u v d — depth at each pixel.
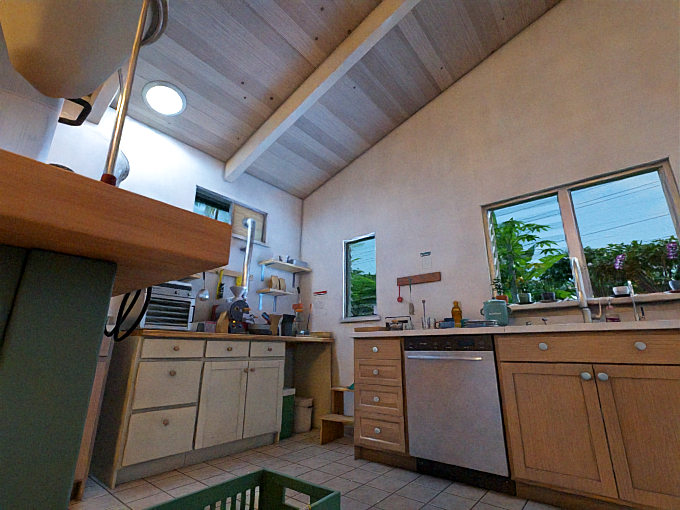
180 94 2.748
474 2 2.640
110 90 2.418
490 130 2.930
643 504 1.453
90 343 0.293
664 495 1.407
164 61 2.514
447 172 3.110
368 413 2.388
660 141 2.161
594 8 2.604
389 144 3.647
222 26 2.392
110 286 0.313
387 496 1.805
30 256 0.273
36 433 0.257
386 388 2.341
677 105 2.147
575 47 2.630
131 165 2.780
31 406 0.257
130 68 0.308
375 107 3.330
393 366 2.353
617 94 2.375
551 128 2.608
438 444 2.027
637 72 2.327
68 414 0.273
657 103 2.216
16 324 0.259
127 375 2.089
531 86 2.785
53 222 0.229
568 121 2.541
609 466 1.533
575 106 2.533
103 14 0.363
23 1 0.328
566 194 2.487
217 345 2.489
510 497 1.796
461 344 2.069
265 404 2.736
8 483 0.241
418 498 1.779
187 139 3.168
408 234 3.231
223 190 3.451
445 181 3.102
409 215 3.273
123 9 0.383
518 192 2.660
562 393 1.710
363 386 2.464
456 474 2.019
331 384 3.420
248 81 2.799
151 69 2.544
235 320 2.869
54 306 0.278
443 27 2.762
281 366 2.924
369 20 2.526
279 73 2.796
